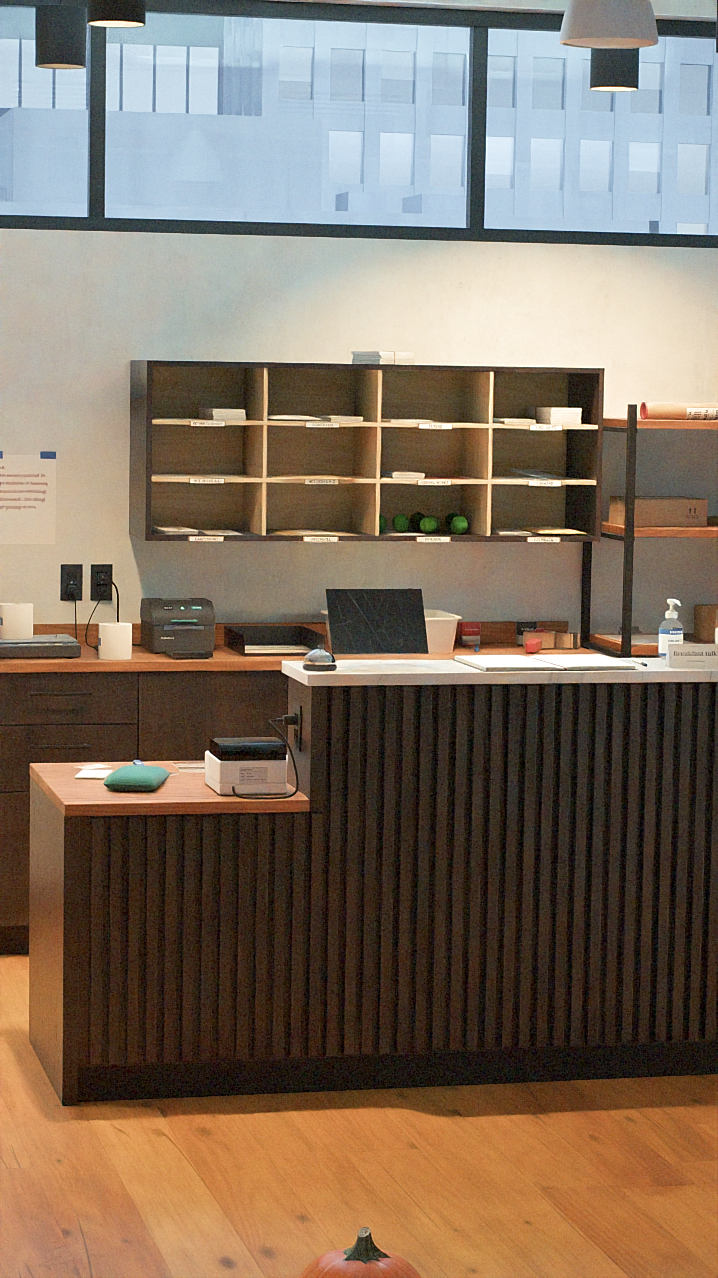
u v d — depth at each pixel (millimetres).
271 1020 6940
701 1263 5704
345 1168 6341
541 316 9186
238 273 8943
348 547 9113
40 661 8439
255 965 6903
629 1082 7151
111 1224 5898
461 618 8861
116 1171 6287
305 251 8986
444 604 9206
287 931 6933
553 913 7088
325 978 6967
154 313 8894
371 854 6940
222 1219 5946
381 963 6974
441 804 6969
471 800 6991
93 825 6773
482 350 9152
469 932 7019
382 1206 6058
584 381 9051
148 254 8872
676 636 7246
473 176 9215
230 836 6854
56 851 6903
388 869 6954
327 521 9076
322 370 9024
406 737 6932
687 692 7089
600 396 8914
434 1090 7040
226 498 8993
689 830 7150
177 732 8551
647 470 9321
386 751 6923
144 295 8881
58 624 8901
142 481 8669
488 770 7005
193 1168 6321
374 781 6924
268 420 8826
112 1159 6381
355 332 9049
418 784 6961
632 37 6409
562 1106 6907
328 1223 5931
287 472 9030
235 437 8980
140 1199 6079
